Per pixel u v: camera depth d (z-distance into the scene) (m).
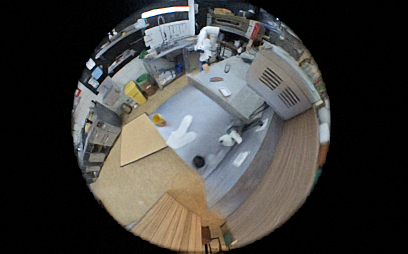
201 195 1.121
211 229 0.755
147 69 1.473
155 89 1.821
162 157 1.346
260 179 0.245
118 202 0.733
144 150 1.041
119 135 1.434
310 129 0.121
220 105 0.789
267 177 0.218
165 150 1.394
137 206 0.854
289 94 0.240
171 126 0.667
